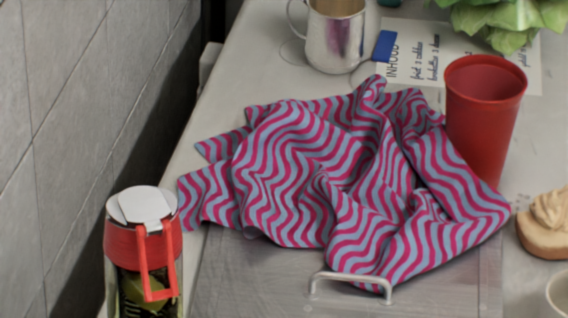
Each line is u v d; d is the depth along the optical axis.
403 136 1.863
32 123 1.657
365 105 1.850
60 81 1.726
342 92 1.980
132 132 2.067
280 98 1.966
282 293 1.676
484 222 1.744
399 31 2.089
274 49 2.050
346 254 1.690
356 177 1.844
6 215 1.621
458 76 1.799
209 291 1.675
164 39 2.154
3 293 1.653
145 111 2.116
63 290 1.872
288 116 1.817
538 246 1.726
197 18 2.328
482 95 1.822
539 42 2.077
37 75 1.646
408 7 2.138
